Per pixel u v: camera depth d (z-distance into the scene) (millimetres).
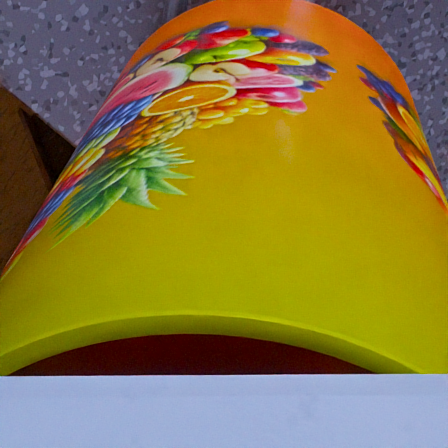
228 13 219
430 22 472
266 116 168
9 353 120
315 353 230
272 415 90
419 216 159
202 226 135
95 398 92
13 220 1431
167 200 143
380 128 181
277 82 182
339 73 195
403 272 138
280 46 199
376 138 176
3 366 121
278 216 138
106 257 132
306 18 218
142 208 143
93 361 211
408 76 478
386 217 150
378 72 211
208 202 141
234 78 183
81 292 126
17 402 92
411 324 127
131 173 155
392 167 169
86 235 141
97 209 148
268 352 234
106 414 90
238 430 88
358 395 93
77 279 130
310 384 95
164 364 225
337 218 142
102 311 120
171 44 212
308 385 95
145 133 169
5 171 1405
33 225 166
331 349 117
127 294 122
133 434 88
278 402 92
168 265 127
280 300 120
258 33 205
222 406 91
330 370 224
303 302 121
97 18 435
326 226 139
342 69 198
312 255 131
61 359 201
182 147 159
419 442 87
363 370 218
